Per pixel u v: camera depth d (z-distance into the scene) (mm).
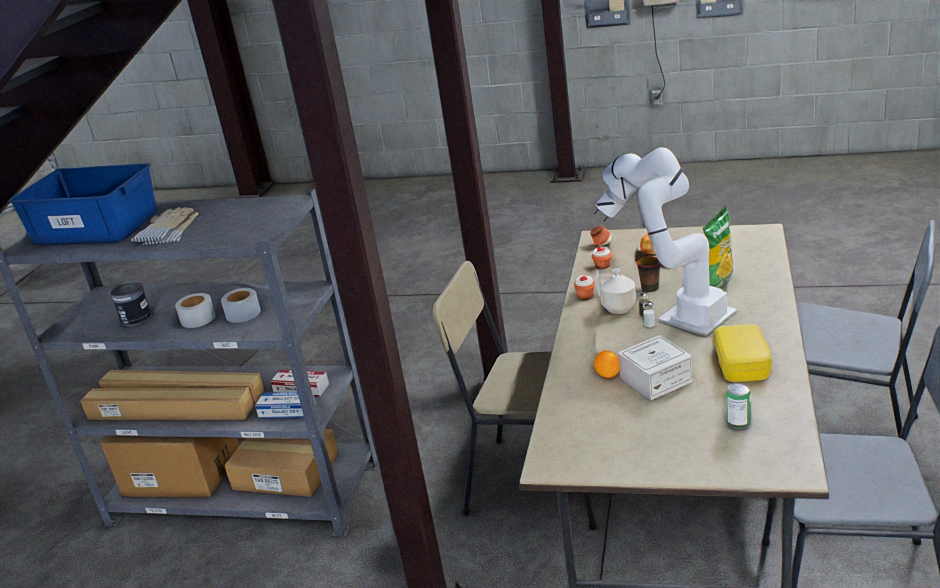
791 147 6059
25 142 3904
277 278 2997
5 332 5362
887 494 2651
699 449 2491
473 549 3333
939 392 2624
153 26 3543
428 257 5488
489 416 4023
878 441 2855
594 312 3194
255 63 6523
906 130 5866
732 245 3490
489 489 3606
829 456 2809
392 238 5794
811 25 5684
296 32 2209
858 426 3642
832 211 5312
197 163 6996
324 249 3366
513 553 3290
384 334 2591
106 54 3638
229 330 3224
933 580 2943
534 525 3399
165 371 3611
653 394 2705
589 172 6315
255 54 6491
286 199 3294
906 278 4565
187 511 3595
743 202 5575
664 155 2922
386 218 6085
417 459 2850
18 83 3451
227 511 3551
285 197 3313
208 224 3185
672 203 5697
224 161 6942
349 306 2550
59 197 3381
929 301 4357
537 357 3515
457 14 3428
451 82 3497
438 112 6426
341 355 4637
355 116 6563
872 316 3464
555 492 3540
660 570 3130
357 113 6549
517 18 6016
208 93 6710
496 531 3398
